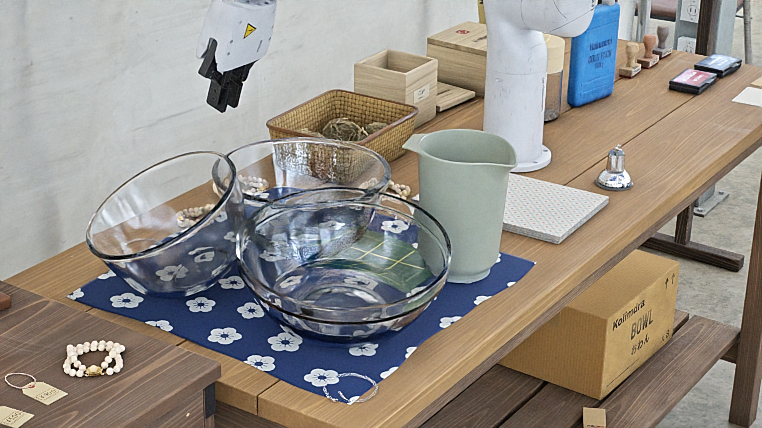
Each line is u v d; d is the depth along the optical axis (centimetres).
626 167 234.4
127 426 152.7
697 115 256.8
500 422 267.8
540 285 196.1
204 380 162.2
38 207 216.4
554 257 204.0
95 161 223.8
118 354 163.9
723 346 293.7
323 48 267.0
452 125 250.1
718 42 384.7
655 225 232.1
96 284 193.8
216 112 244.5
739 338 297.3
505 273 199.0
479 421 266.8
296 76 261.0
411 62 251.7
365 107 241.7
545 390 277.1
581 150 240.8
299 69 261.5
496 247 195.2
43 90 214.6
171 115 237.1
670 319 292.8
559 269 200.6
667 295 288.1
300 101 264.1
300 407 167.2
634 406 272.4
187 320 185.3
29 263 217.6
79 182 221.5
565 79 273.1
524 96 228.2
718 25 382.1
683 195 229.4
